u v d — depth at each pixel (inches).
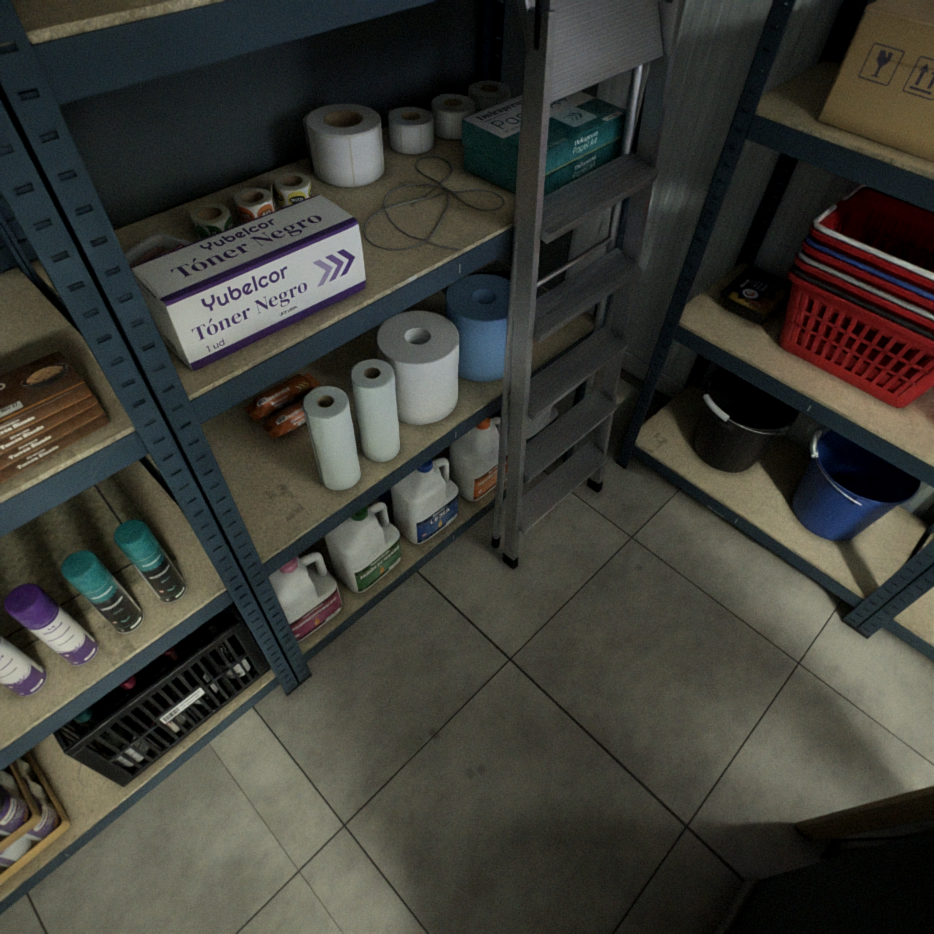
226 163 51.09
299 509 54.55
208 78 46.46
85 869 58.25
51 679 44.83
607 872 59.41
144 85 43.77
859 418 61.36
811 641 74.53
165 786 62.75
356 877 58.53
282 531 53.10
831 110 50.30
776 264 75.82
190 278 35.20
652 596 77.54
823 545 76.42
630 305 64.58
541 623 74.86
